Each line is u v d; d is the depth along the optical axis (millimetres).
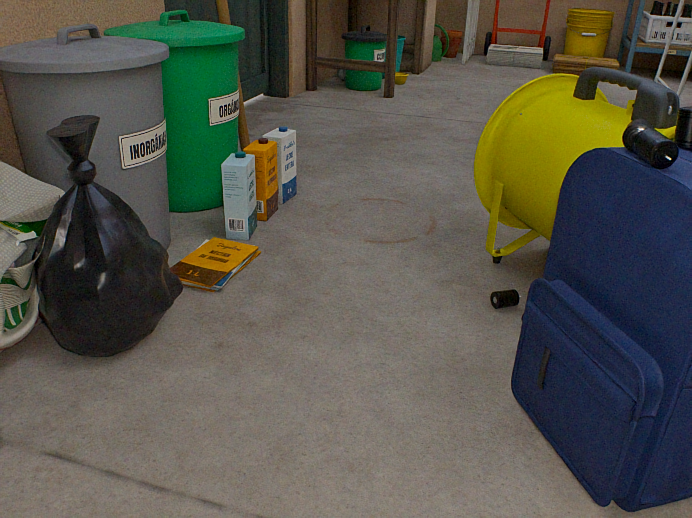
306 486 820
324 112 2722
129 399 967
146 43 1265
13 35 1322
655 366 703
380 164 2075
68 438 884
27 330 1000
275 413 949
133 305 997
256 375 1032
